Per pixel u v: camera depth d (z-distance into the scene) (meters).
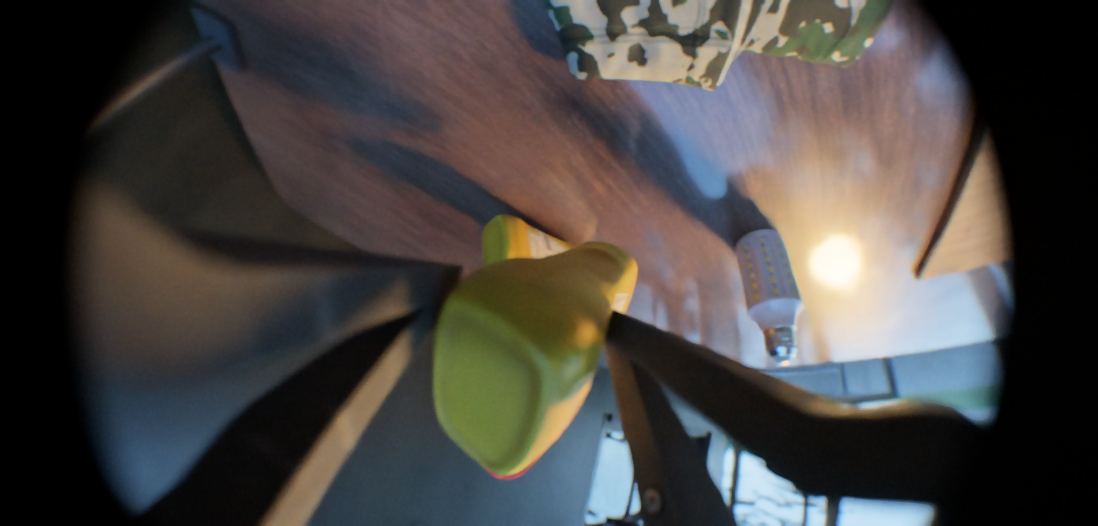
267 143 0.220
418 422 0.551
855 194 0.101
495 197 0.243
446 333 0.054
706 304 0.309
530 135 0.169
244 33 0.086
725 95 0.101
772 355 0.137
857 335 0.236
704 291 0.283
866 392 2.528
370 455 0.453
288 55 0.114
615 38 0.084
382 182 0.260
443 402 0.066
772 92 0.086
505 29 0.103
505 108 0.153
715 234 0.198
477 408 0.057
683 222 0.200
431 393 0.595
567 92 0.132
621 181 0.185
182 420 0.205
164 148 0.221
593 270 0.086
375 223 0.362
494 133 0.174
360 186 0.277
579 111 0.142
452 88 0.144
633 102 0.126
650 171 0.167
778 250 0.156
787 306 0.134
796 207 0.138
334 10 0.088
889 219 0.096
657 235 0.226
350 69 0.132
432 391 0.598
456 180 0.233
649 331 0.050
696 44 0.075
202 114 0.286
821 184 0.112
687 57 0.082
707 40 0.071
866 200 0.099
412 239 0.379
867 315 0.191
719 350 0.454
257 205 0.400
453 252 0.382
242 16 0.073
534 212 0.249
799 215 0.142
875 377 1.849
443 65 0.128
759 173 0.131
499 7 0.092
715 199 0.166
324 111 0.171
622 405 0.052
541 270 0.055
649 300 0.347
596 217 0.231
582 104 0.137
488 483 0.608
